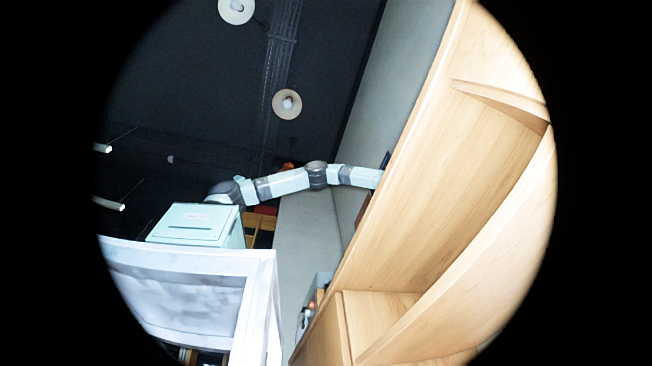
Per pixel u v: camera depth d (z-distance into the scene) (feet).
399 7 5.129
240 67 7.823
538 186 0.534
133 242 1.109
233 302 1.414
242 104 8.573
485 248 0.660
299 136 9.490
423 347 1.178
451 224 1.496
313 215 6.895
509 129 1.119
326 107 8.905
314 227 6.413
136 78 7.492
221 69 7.788
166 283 1.271
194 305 1.427
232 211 1.871
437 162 1.205
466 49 0.806
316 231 6.286
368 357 1.175
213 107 8.524
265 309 0.903
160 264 1.027
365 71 7.237
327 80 8.342
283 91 5.450
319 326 2.034
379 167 4.699
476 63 0.745
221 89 8.182
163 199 10.722
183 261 1.070
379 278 1.779
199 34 7.034
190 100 8.273
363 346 1.429
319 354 1.839
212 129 9.009
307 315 2.505
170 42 7.017
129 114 8.226
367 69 7.045
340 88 8.539
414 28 4.160
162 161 8.452
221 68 7.769
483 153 1.194
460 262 0.748
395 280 1.820
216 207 1.882
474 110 1.049
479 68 0.728
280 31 6.226
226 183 2.477
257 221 8.530
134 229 10.993
